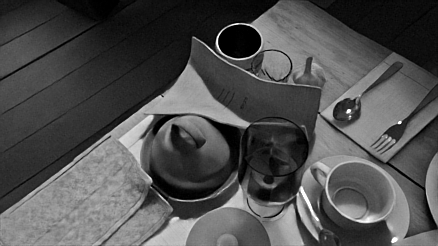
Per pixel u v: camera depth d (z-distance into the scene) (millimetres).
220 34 715
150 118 726
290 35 805
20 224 625
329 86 738
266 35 809
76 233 612
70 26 1894
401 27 1767
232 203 637
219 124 650
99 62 1778
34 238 613
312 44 790
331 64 763
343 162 582
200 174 608
